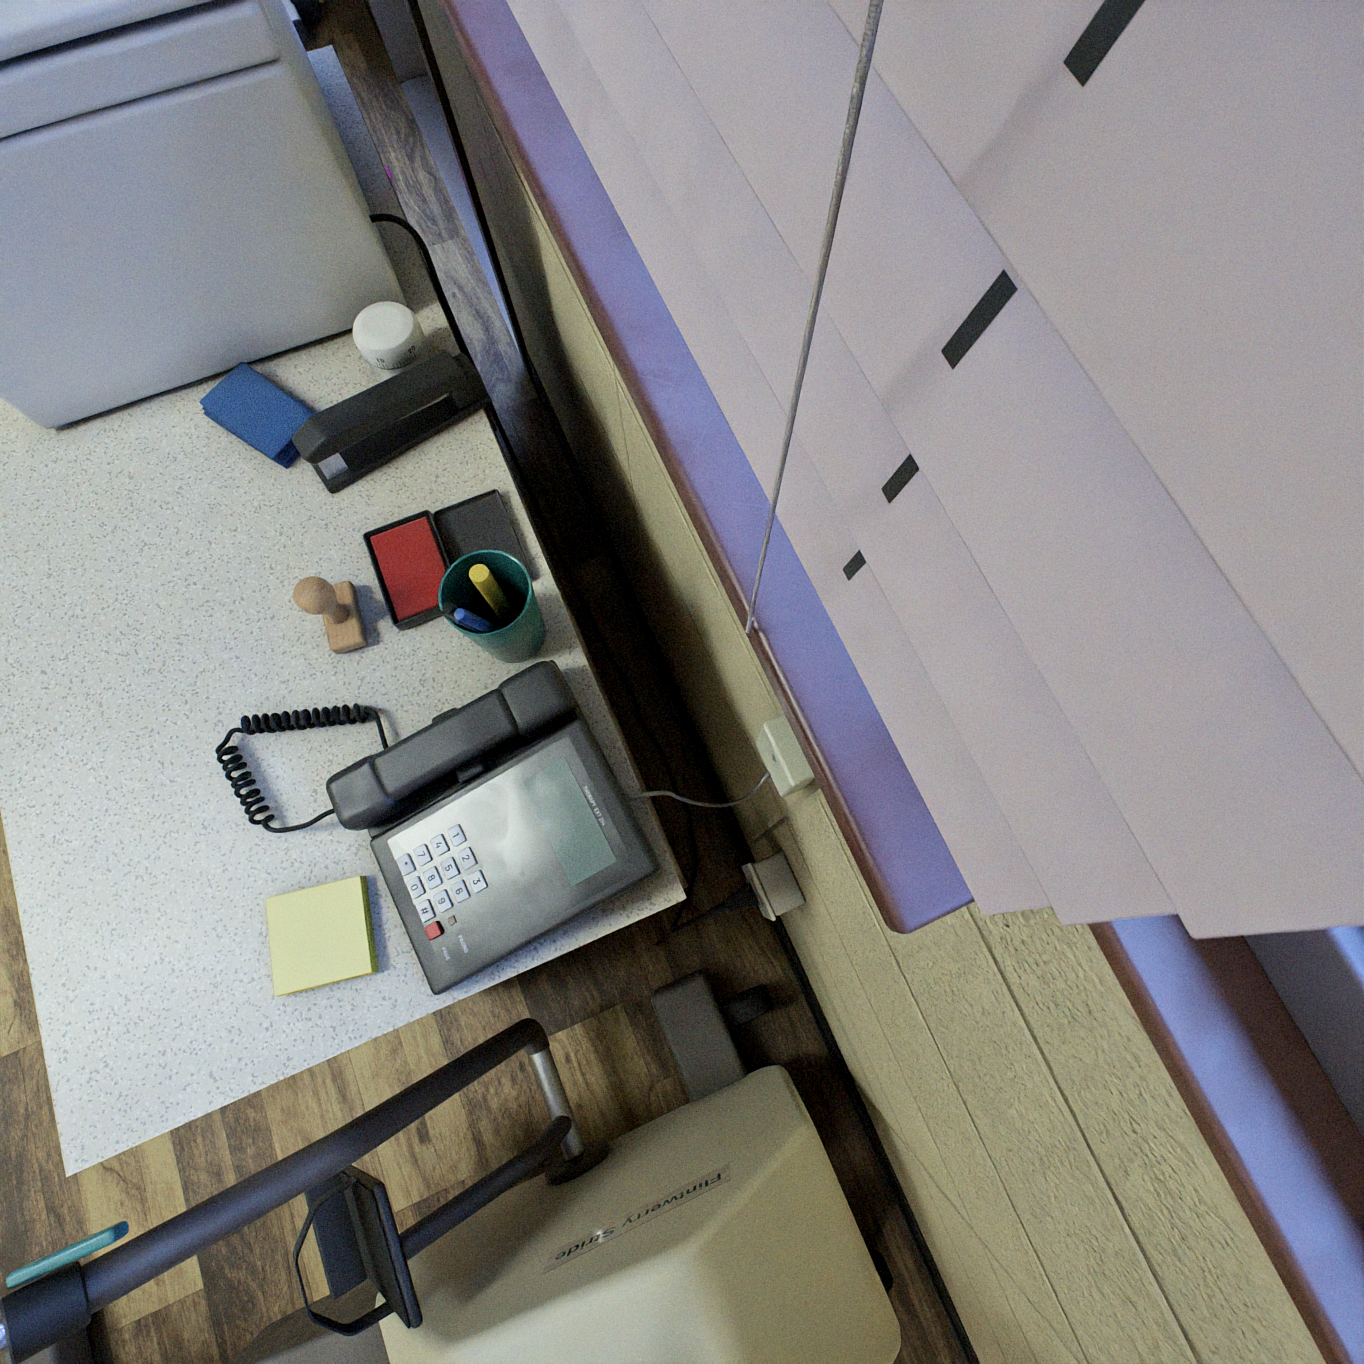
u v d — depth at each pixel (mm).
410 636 657
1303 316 67
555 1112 1089
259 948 583
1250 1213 200
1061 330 87
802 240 142
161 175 550
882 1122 1001
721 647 693
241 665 647
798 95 132
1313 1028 200
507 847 566
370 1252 854
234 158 560
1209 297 73
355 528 686
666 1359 674
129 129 517
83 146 515
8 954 1271
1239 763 97
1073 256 83
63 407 686
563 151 303
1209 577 94
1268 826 96
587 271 285
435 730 575
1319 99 62
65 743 626
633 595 1386
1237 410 74
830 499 201
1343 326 65
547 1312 698
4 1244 1152
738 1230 735
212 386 727
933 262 117
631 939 1296
